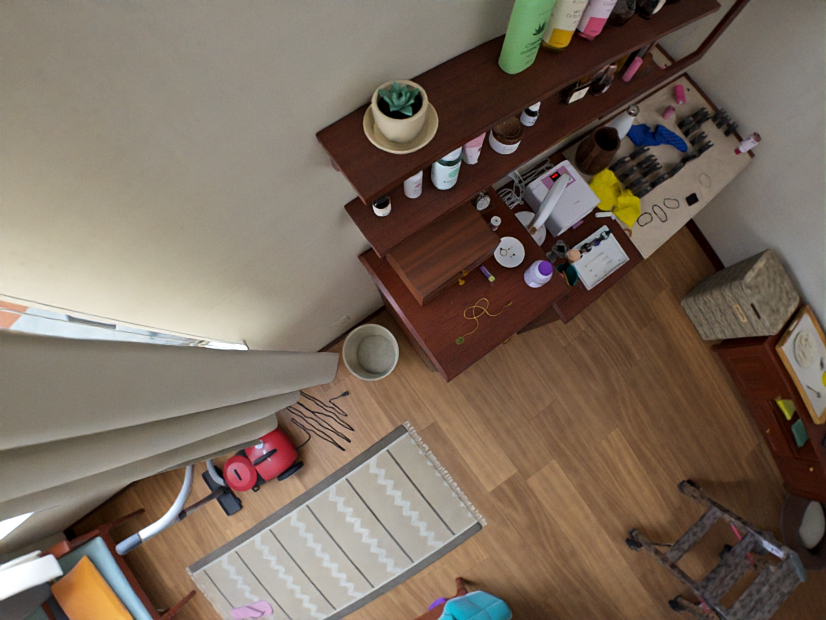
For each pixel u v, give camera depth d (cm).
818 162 117.6
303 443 196.7
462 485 192.9
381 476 193.3
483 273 109.0
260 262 77.1
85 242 40.0
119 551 97.0
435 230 97.8
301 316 127.7
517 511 190.1
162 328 71.9
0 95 20.0
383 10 39.6
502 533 188.0
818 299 149.5
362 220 78.1
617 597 179.3
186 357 43.9
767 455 191.3
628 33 57.1
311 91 45.3
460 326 106.6
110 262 46.2
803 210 136.5
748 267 159.3
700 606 150.6
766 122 131.5
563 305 131.7
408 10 41.7
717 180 140.6
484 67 55.1
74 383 26.8
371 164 52.1
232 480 171.9
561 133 81.6
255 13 30.7
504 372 202.7
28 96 22.0
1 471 22.1
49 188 30.4
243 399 65.0
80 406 27.9
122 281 51.4
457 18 47.7
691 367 202.0
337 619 178.7
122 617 128.6
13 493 24.4
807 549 176.4
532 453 195.4
